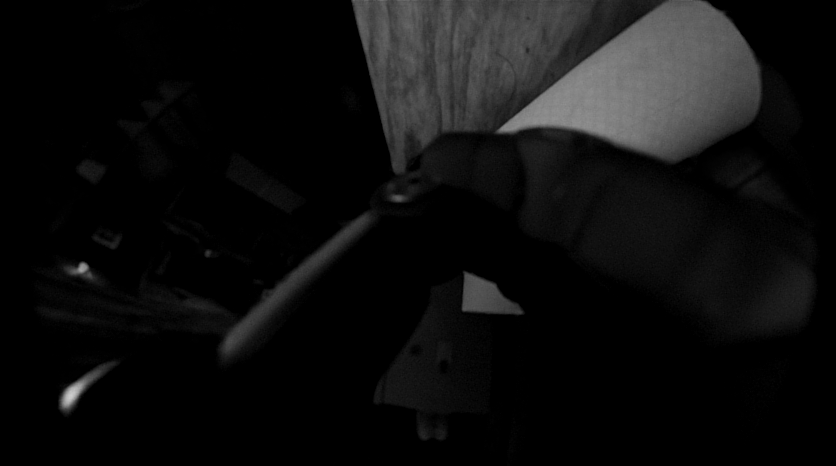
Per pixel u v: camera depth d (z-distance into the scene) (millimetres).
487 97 170
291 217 2385
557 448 297
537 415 604
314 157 1284
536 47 111
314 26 491
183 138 710
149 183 1656
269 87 734
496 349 1132
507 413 892
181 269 3255
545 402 589
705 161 141
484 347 982
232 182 1637
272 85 726
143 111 548
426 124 214
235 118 886
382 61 146
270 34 477
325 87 780
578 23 79
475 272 57
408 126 220
